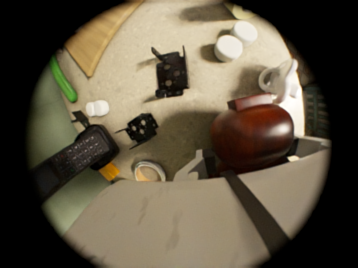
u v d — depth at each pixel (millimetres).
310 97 353
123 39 72
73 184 134
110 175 171
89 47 72
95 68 97
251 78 71
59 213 75
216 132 55
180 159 137
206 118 103
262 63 59
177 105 104
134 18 55
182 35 65
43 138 95
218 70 77
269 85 63
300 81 376
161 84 95
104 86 110
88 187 164
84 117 139
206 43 65
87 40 65
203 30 57
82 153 98
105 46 76
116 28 60
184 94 97
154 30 64
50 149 107
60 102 142
